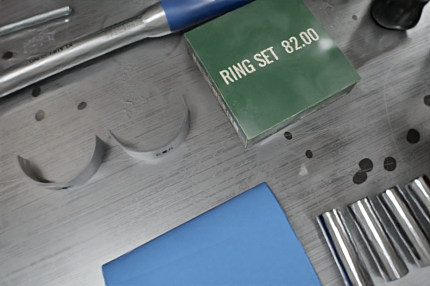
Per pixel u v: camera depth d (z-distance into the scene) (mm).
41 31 326
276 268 248
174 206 274
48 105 301
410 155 285
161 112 298
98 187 278
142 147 289
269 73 276
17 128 295
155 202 275
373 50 316
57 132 293
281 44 284
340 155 286
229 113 277
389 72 309
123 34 297
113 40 297
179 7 298
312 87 272
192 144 289
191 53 301
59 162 285
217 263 249
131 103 301
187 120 279
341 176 280
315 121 295
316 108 282
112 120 296
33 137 292
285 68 277
